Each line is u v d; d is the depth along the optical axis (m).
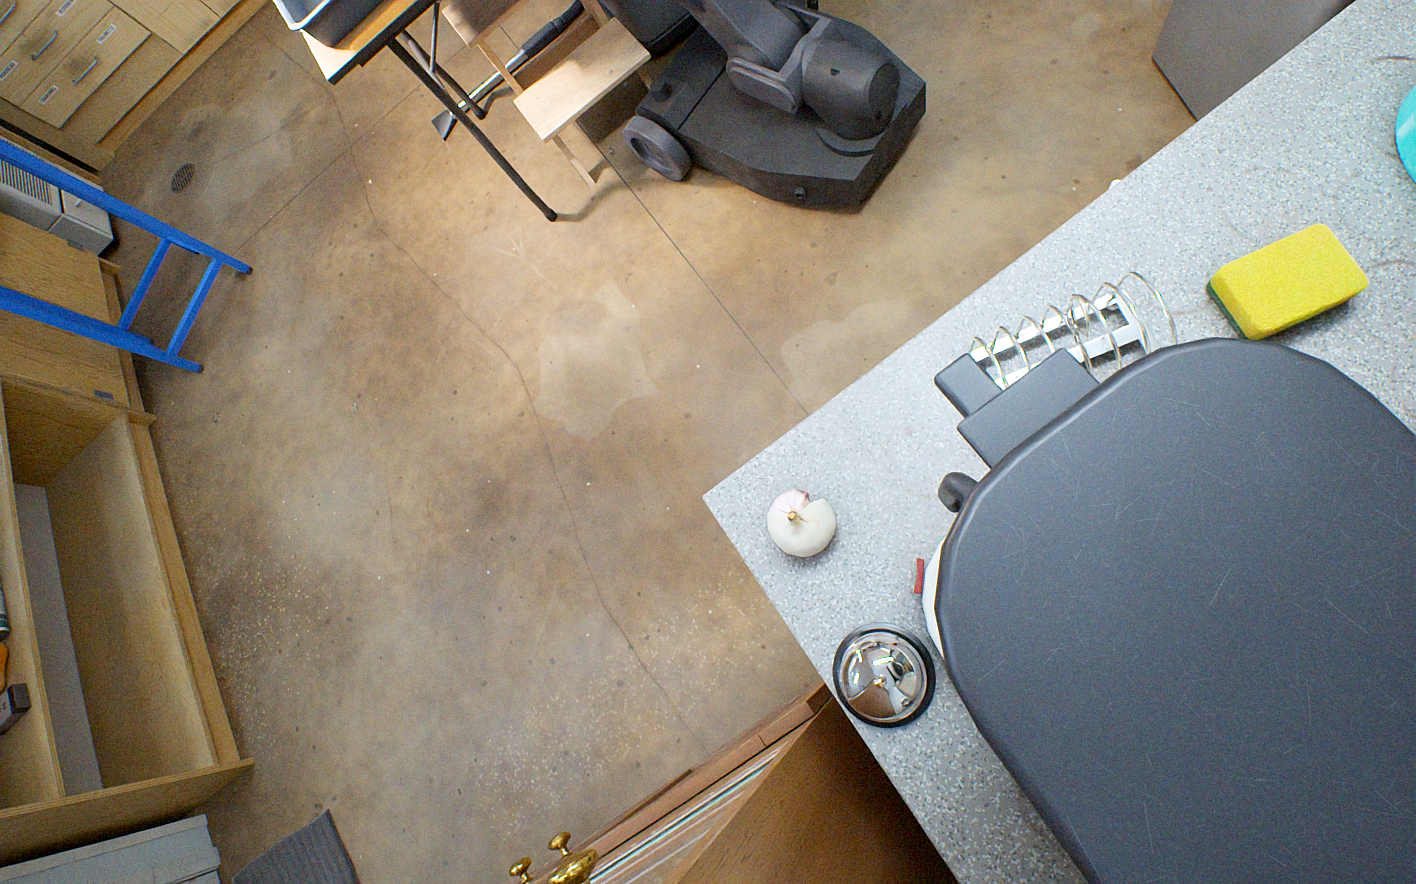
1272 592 0.218
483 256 1.993
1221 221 0.557
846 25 1.601
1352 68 0.551
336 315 2.127
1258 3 1.133
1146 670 0.225
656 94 1.638
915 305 1.554
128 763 1.806
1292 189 0.545
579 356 1.801
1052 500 0.247
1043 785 0.226
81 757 1.818
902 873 0.633
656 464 1.656
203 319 2.341
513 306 1.911
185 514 2.131
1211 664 0.219
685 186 1.831
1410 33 0.541
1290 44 1.103
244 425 2.140
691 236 1.786
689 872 0.323
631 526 1.637
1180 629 0.224
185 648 1.853
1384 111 0.534
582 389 1.773
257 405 2.143
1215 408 0.237
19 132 2.987
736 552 1.542
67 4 2.314
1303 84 0.561
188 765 1.735
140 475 2.087
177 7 2.533
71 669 1.946
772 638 1.471
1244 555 0.224
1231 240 0.551
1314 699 0.207
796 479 0.619
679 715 1.492
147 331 2.434
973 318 0.604
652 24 1.840
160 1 2.484
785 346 1.628
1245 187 0.557
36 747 1.416
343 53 1.268
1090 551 0.239
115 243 2.630
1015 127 1.583
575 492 1.706
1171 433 0.240
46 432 2.072
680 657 1.523
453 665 1.694
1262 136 0.562
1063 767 0.225
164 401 2.302
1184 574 0.228
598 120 1.986
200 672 1.895
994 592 0.246
